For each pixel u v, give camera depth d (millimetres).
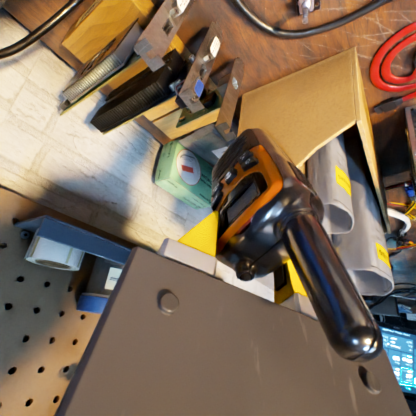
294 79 312
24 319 270
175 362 74
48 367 282
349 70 275
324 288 84
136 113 290
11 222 272
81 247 259
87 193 363
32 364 271
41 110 331
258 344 89
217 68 325
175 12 213
